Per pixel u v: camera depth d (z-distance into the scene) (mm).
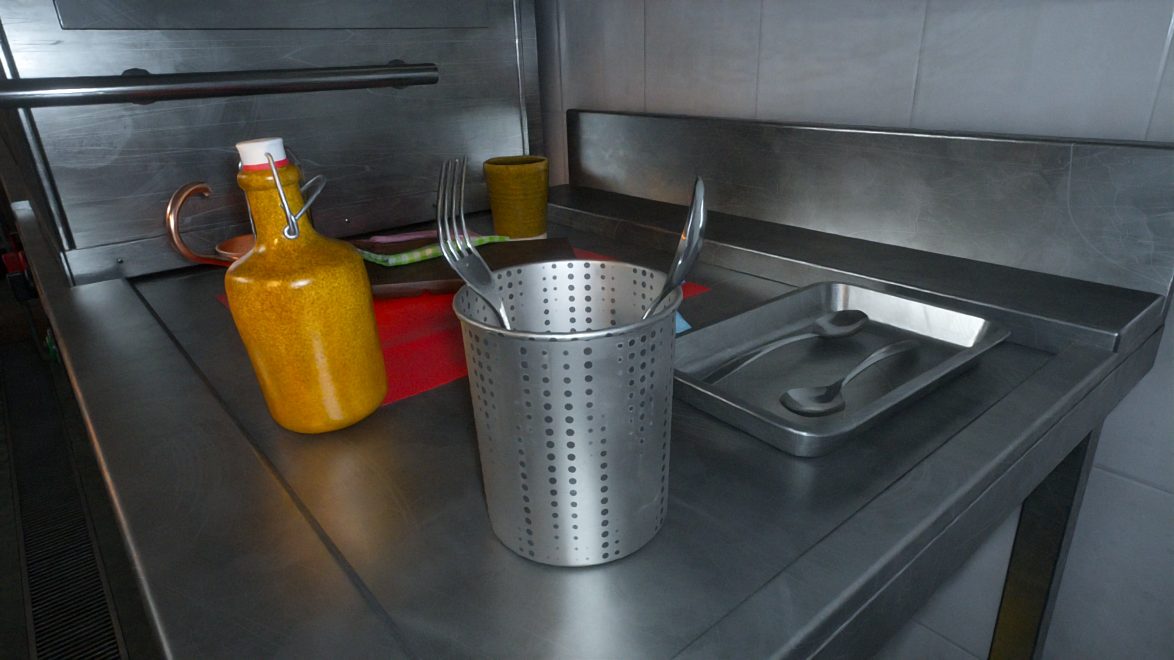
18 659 1393
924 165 708
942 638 866
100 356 578
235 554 341
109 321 656
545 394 304
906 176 725
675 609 316
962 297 596
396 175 997
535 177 849
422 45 972
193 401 496
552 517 330
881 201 753
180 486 398
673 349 338
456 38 1002
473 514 386
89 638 1439
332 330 438
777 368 543
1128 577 687
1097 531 697
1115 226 600
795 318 618
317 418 456
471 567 346
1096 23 593
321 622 298
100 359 572
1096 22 593
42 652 1408
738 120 872
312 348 436
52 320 668
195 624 300
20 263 1184
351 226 971
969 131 684
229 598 314
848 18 753
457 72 1016
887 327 606
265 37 845
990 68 661
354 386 460
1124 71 587
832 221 805
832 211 801
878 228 764
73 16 726
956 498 367
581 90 1115
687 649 279
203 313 709
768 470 416
